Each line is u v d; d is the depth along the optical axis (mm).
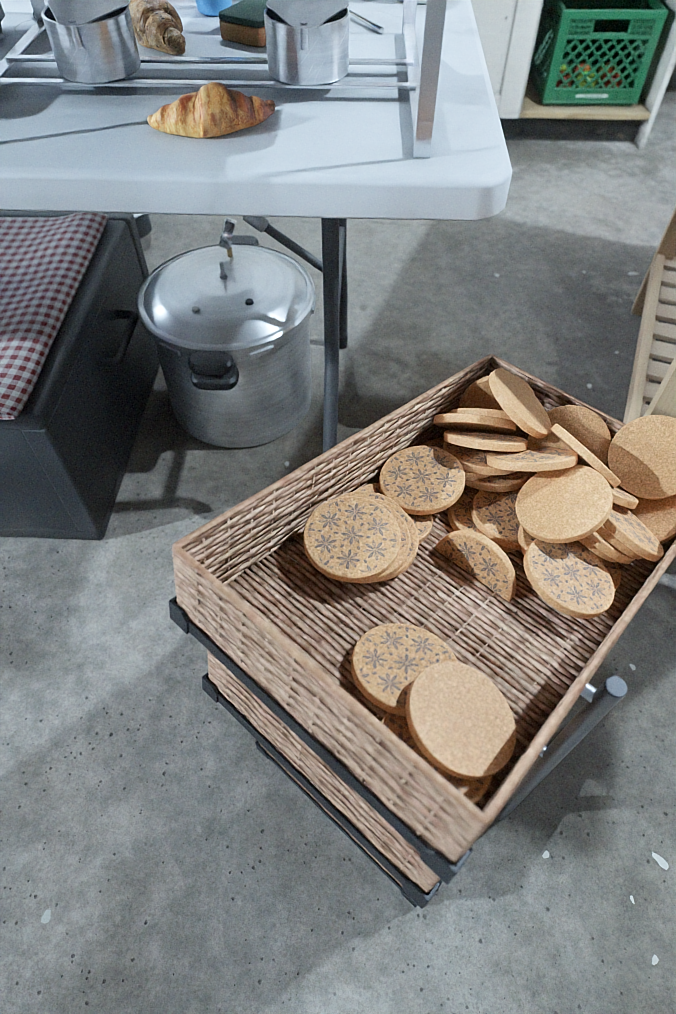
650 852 957
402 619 644
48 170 655
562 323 1715
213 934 896
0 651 1151
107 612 1198
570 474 709
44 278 1190
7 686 1112
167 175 650
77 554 1275
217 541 589
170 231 1989
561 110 2240
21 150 679
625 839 968
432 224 2013
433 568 698
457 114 732
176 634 1171
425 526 727
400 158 668
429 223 2016
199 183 653
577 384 1571
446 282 1827
